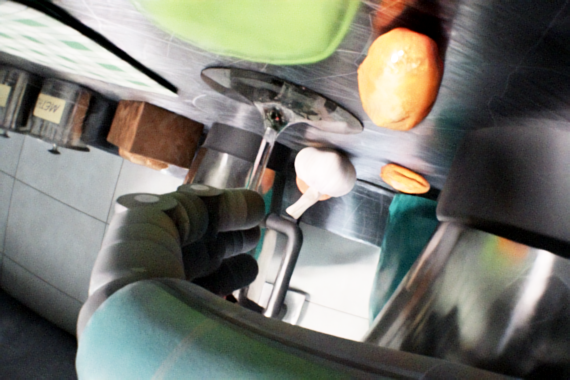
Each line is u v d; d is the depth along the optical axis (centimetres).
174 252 5.2
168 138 44.0
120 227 5.3
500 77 6.5
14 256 62.9
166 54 14.5
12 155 62.4
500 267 8.1
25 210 62.5
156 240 5.0
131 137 40.7
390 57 5.7
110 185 61.5
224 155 37.5
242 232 11.3
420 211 31.2
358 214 57.2
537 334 6.6
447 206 11.1
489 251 8.6
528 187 7.9
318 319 60.6
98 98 48.8
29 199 62.4
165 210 6.5
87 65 19.1
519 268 7.6
